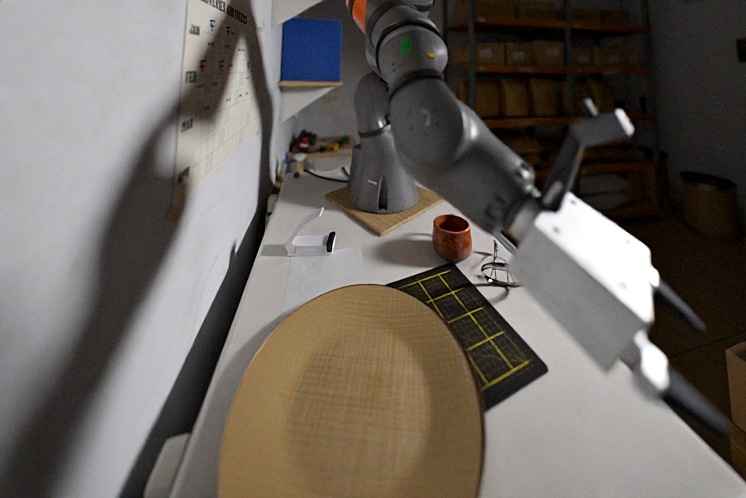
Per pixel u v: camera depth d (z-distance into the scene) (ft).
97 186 0.820
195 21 1.395
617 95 9.753
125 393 0.975
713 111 7.656
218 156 1.774
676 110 8.456
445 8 8.179
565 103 7.645
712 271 5.677
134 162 0.980
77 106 0.744
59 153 0.697
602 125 0.829
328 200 2.965
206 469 0.968
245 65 2.315
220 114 1.784
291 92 4.416
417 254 2.112
